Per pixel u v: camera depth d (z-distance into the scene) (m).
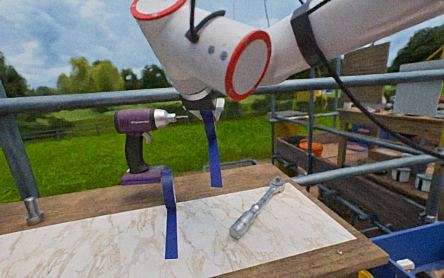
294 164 2.808
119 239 0.400
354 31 0.204
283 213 0.444
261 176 0.640
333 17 0.207
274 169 0.685
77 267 0.342
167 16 0.226
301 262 0.319
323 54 0.219
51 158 12.370
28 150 14.783
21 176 0.666
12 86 38.871
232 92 0.212
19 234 0.442
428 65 1.206
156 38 0.248
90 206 0.533
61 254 0.374
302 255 0.332
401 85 1.357
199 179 0.651
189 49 0.214
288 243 0.358
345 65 1.785
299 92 2.531
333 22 0.208
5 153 0.641
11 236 0.437
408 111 1.334
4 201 7.327
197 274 0.311
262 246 0.356
